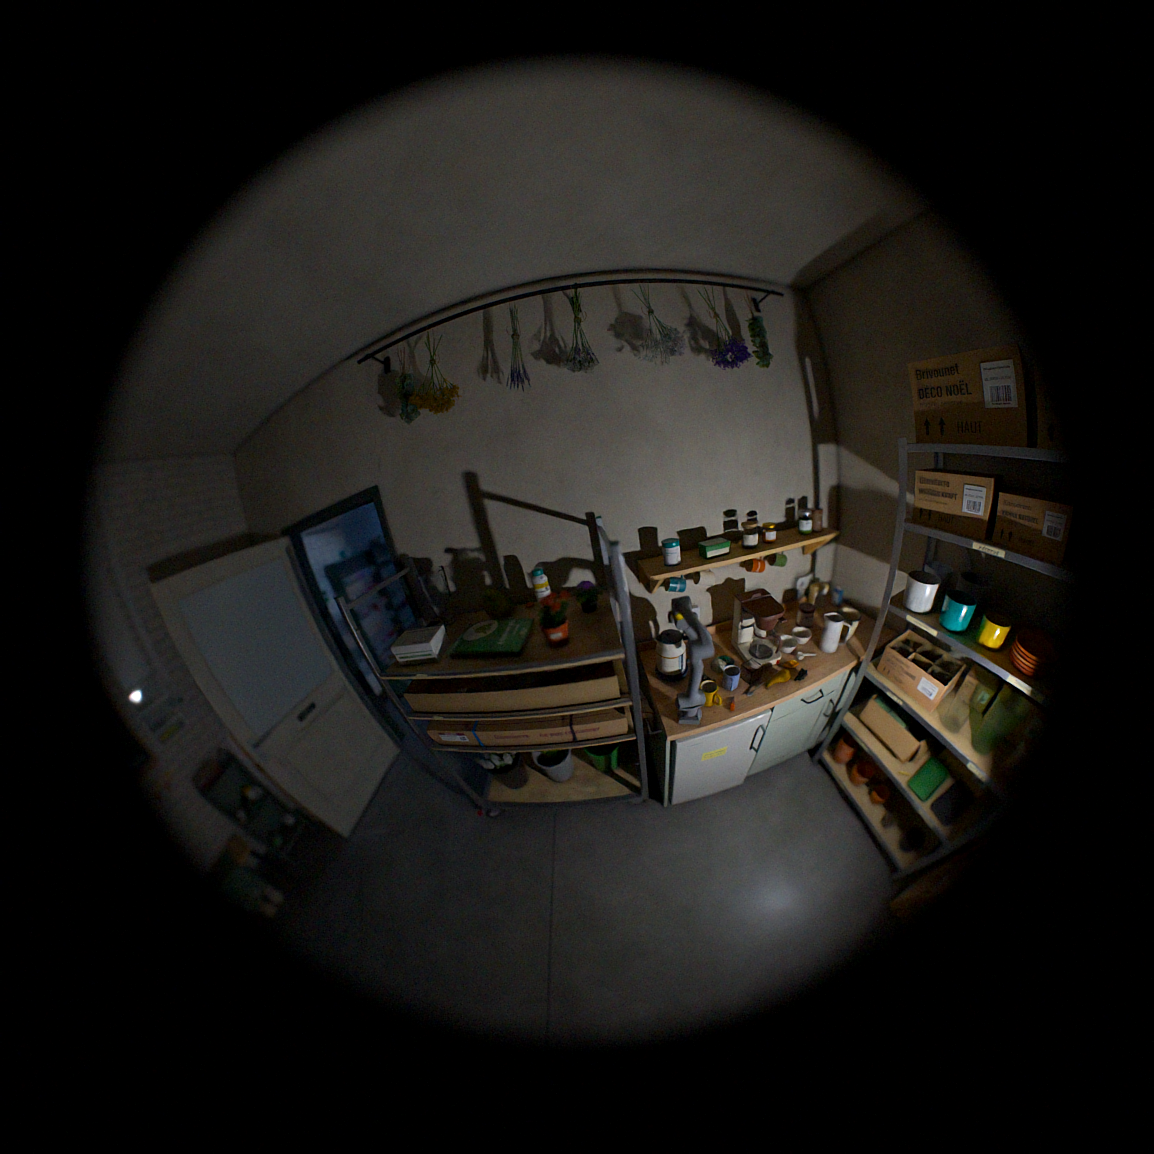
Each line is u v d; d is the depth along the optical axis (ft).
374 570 8.521
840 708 3.186
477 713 2.984
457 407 3.541
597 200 1.494
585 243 2.243
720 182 1.032
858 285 1.660
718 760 3.164
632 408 3.616
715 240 2.044
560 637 2.906
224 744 1.877
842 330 2.464
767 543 3.728
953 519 1.186
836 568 4.343
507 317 3.134
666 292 3.007
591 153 0.847
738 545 3.941
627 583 4.412
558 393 3.538
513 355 2.882
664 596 4.498
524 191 1.261
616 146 0.758
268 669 2.916
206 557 2.627
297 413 3.278
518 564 4.284
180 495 1.910
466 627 3.819
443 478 3.853
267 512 3.819
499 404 3.559
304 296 1.404
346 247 1.137
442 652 3.115
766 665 3.416
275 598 3.469
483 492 3.939
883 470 2.755
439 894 2.111
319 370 2.967
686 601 2.987
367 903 1.487
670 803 3.768
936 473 1.307
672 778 3.358
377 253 1.444
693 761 3.113
